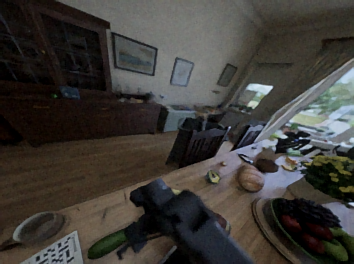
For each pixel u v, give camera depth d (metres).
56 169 1.207
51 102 1.174
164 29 1.508
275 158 1.083
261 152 1.159
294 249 0.423
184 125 1.593
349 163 0.573
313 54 1.906
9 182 1.005
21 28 1.009
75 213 0.410
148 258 0.344
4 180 1.012
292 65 2.150
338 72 1.823
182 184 0.616
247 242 0.432
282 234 0.463
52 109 1.221
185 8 1.453
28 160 1.240
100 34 1.087
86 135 1.631
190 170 0.727
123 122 1.768
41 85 1.151
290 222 0.428
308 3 1.508
